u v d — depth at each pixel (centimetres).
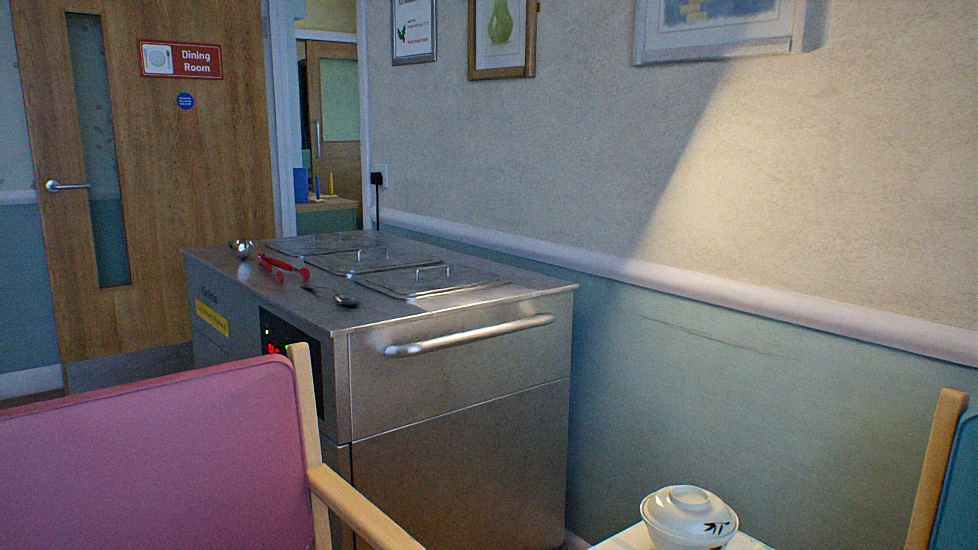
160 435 102.6
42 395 324.5
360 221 753.5
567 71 176.3
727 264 146.8
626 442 177.3
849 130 123.4
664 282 158.6
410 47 231.4
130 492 100.0
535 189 192.0
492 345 155.0
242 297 170.1
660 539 84.3
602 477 186.2
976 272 110.9
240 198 338.7
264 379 112.7
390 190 255.8
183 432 104.6
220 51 320.0
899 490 124.9
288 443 115.8
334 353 130.7
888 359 123.4
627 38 159.8
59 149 288.8
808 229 131.8
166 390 103.7
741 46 135.7
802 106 129.5
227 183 333.6
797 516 141.8
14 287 315.1
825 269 130.2
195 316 208.7
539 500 174.7
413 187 242.7
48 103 283.4
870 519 129.9
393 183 253.3
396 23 236.3
